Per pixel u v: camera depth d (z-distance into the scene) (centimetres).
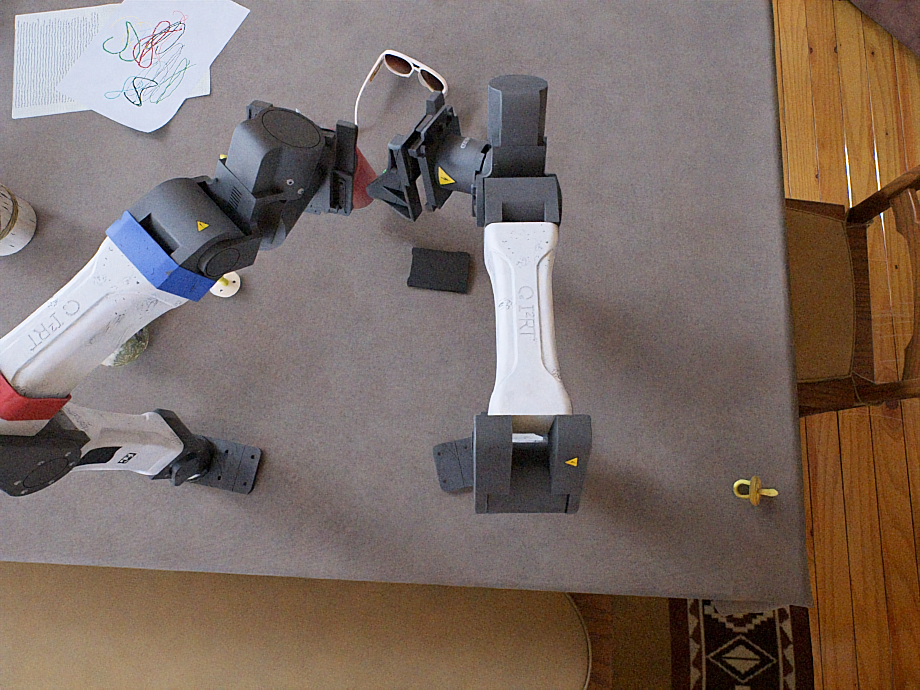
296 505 89.9
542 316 50.7
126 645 110.4
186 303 96.6
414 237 98.6
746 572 86.8
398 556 87.9
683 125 102.5
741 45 105.4
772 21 105.4
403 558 87.8
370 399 93.1
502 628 110.5
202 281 51.4
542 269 52.4
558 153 101.6
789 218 125.1
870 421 167.5
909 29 180.5
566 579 86.7
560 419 46.7
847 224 128.3
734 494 89.7
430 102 65.4
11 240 95.9
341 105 103.8
